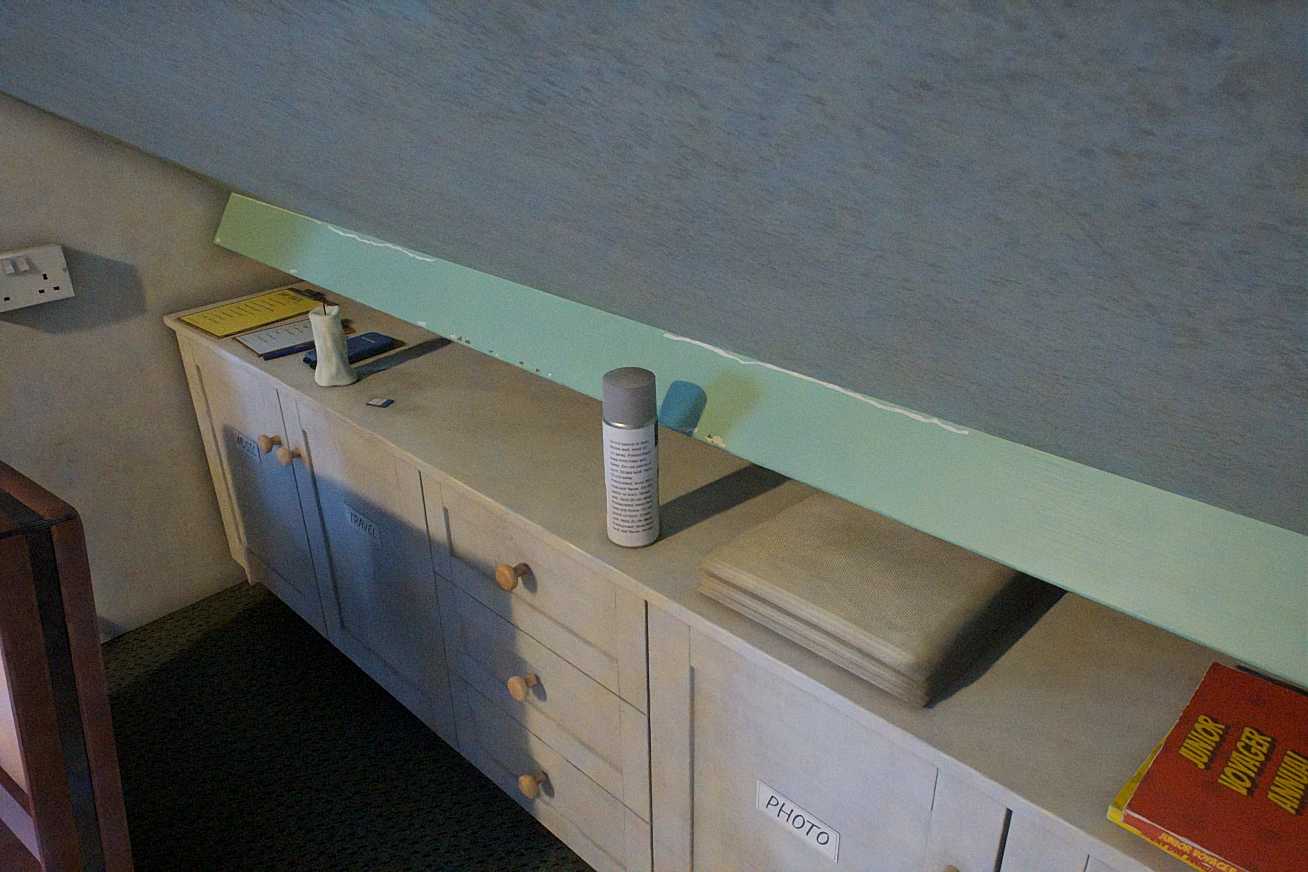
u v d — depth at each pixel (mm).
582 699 1172
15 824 1050
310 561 1681
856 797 889
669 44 223
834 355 701
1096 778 744
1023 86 177
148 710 1703
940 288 362
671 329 1034
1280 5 127
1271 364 293
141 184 1678
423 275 1379
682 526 1082
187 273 1778
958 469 850
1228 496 637
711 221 401
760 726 955
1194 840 659
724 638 916
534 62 276
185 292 1786
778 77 217
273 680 1768
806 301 510
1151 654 872
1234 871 642
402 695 1585
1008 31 159
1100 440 607
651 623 1016
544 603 1173
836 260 383
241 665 1808
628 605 1035
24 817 1060
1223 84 150
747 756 986
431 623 1409
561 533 1073
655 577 994
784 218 347
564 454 1244
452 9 258
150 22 440
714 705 997
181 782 1552
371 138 528
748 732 972
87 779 904
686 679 1005
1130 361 361
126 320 1728
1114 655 872
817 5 176
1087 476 784
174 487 1883
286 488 1645
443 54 305
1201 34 140
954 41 170
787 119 242
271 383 1502
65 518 826
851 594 886
